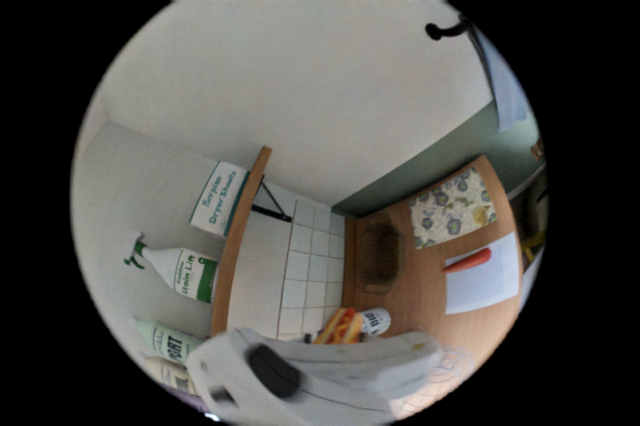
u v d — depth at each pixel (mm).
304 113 277
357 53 149
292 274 418
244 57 160
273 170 460
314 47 150
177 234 285
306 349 88
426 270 295
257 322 297
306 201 581
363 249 468
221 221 243
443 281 230
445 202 307
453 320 135
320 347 92
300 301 387
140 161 252
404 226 428
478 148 208
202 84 193
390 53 131
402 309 295
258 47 146
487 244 146
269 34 124
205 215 229
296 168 441
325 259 504
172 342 77
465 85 102
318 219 565
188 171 367
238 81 206
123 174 192
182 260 192
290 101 253
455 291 181
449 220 280
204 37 93
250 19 89
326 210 610
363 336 114
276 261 419
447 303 183
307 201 584
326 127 304
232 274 172
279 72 196
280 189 540
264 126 312
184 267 188
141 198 235
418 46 94
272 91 233
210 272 216
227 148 380
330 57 165
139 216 217
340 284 487
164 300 177
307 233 512
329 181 482
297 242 477
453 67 88
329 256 518
